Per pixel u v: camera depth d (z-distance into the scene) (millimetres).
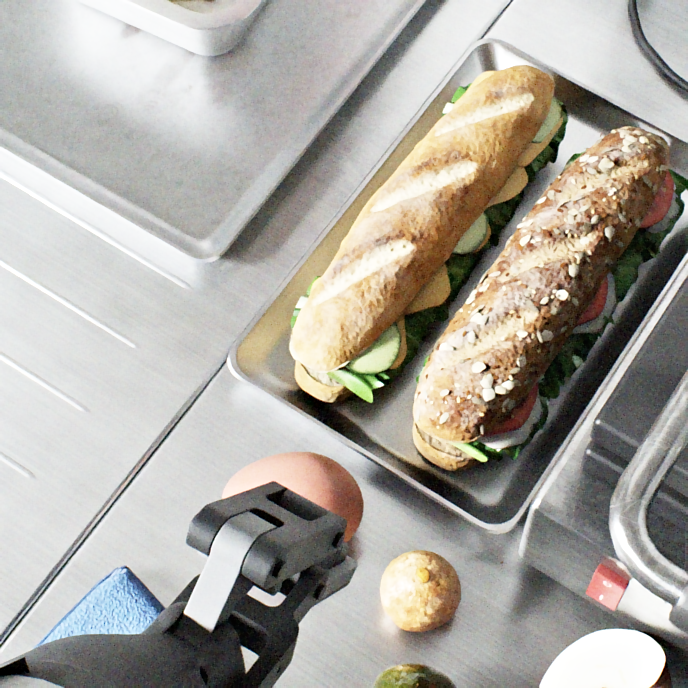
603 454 860
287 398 996
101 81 1118
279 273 1053
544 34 1158
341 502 922
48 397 1003
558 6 1171
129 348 1022
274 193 1083
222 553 430
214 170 1086
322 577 483
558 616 947
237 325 1033
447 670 929
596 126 1115
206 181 1081
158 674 403
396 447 991
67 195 1076
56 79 1117
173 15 1068
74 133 1096
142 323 1031
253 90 1119
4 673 381
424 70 1138
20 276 1044
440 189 1013
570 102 1120
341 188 1087
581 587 919
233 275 1051
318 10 1156
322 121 1090
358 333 976
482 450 967
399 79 1133
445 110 1086
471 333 966
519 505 964
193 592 433
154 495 974
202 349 1024
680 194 1058
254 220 1072
